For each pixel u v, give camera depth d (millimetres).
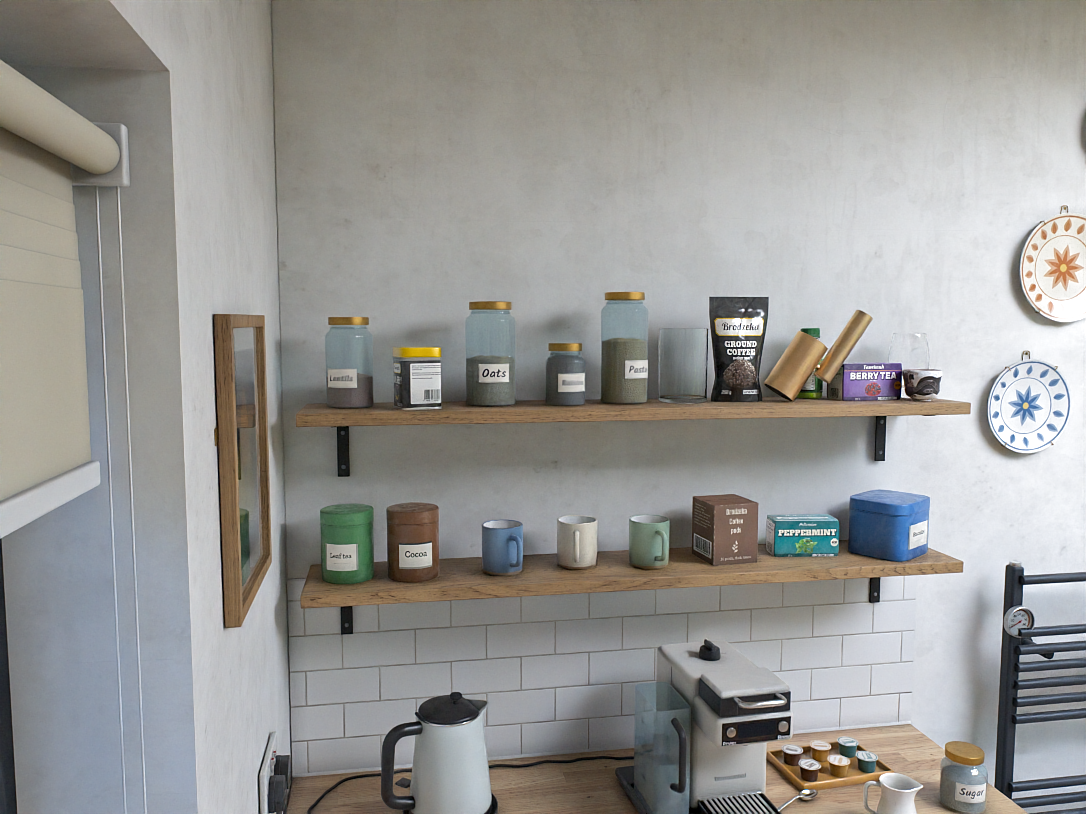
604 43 1762
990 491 2012
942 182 1921
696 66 1800
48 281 761
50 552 885
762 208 1853
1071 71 1951
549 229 1777
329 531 1602
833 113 1862
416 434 1768
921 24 1878
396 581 1627
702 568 1715
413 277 1738
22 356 701
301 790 1726
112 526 880
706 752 1599
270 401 1558
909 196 1910
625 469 1852
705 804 1586
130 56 817
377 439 1755
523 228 1768
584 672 1868
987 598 2037
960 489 1998
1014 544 2036
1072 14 1939
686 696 1607
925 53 1886
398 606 1784
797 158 1857
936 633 2022
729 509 1729
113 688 908
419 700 1810
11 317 682
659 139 1800
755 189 1847
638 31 1772
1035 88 1939
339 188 1698
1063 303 1988
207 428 1016
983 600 2036
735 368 1735
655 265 1823
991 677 2058
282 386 1713
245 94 1332
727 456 1890
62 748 905
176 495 902
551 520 1834
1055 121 1955
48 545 884
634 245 1811
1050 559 2057
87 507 888
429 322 1752
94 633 900
